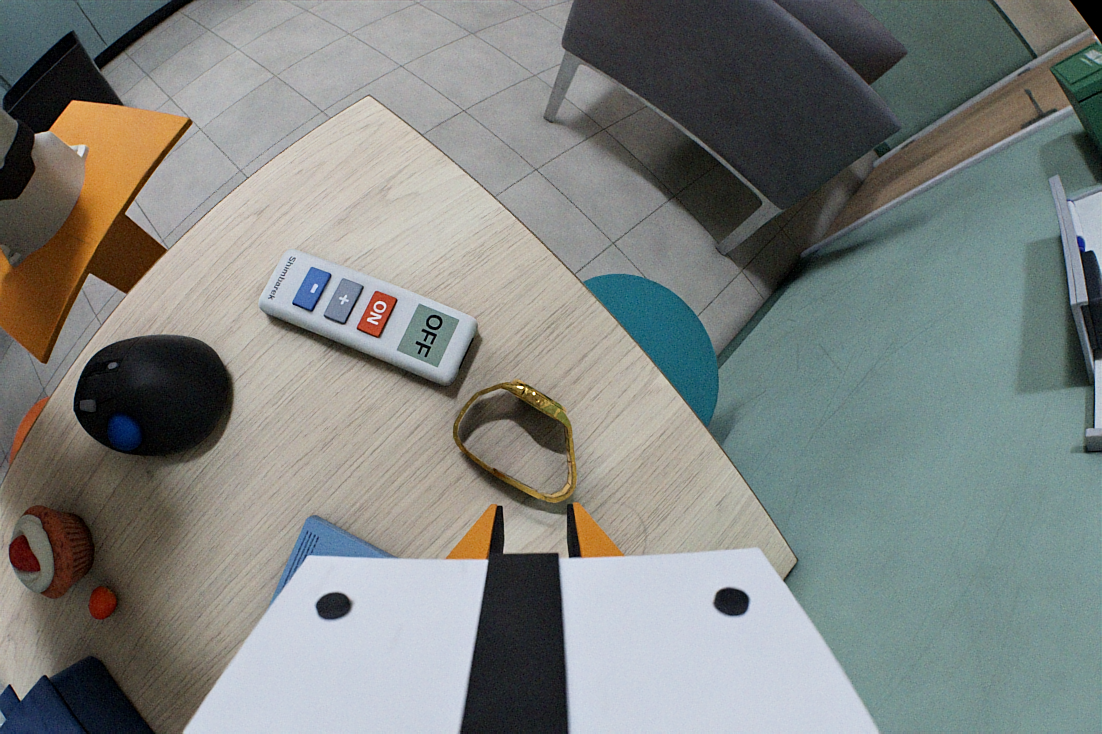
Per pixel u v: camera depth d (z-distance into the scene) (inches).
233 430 11.66
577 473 12.75
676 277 44.29
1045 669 3.39
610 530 12.84
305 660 2.34
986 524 7.32
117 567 11.08
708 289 44.73
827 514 14.30
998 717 3.94
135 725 10.34
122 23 29.45
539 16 43.34
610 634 2.46
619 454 12.90
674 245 44.37
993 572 6.31
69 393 10.88
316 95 39.96
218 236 11.59
